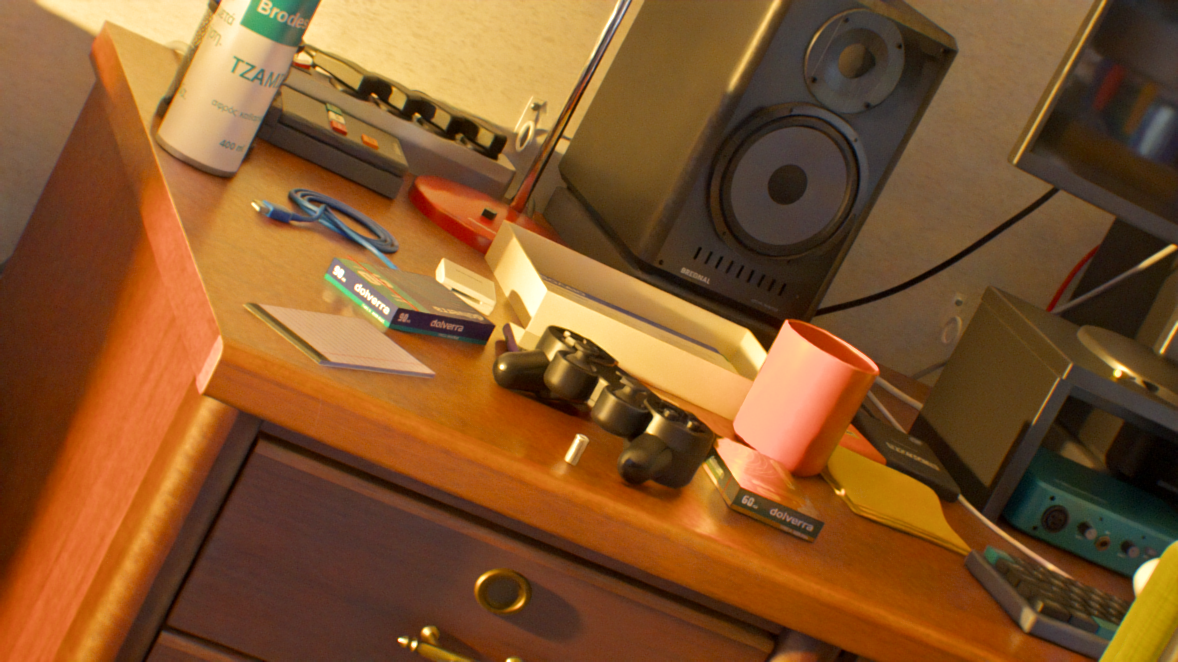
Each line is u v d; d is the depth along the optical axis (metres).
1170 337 2.543
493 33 2.645
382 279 2.081
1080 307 2.820
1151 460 2.659
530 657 1.971
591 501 1.912
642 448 1.975
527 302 2.248
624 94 2.583
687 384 2.272
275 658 1.922
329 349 1.906
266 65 2.164
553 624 1.966
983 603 2.159
